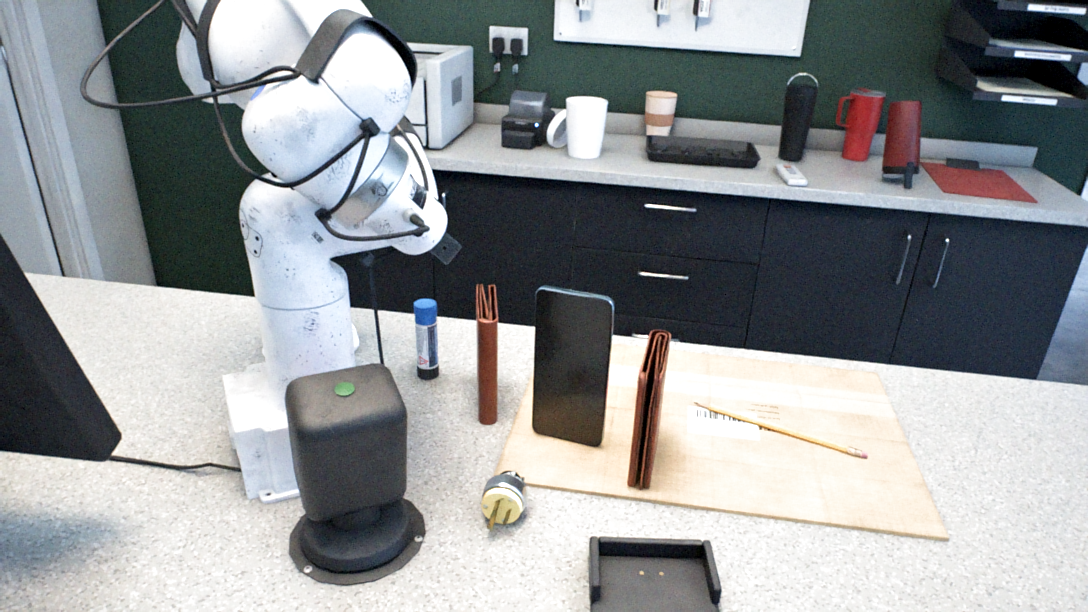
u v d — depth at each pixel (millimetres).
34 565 587
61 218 2362
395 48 559
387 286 2172
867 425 815
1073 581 622
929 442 798
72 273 2466
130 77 2463
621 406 828
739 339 2084
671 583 586
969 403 873
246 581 585
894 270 1931
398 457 578
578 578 605
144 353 892
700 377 892
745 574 616
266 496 667
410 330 975
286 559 608
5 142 2229
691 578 591
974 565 635
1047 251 1850
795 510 684
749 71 2178
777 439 784
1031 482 742
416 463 728
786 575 617
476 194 2005
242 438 641
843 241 1916
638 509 683
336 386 558
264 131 500
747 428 800
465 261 2099
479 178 1984
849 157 2123
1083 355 3053
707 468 735
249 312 1001
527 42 2229
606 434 779
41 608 550
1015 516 694
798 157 2070
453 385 859
